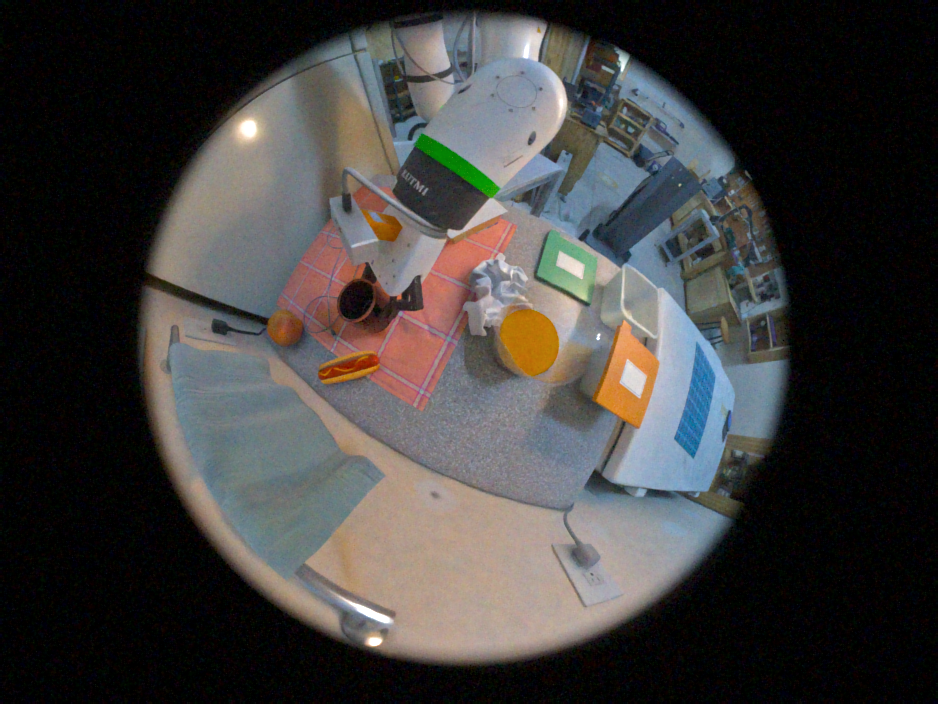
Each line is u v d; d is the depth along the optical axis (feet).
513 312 0.909
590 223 4.827
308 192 0.976
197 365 0.195
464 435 0.998
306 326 1.096
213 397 0.199
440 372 1.056
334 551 0.223
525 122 0.253
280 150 0.484
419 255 0.608
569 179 4.311
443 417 1.015
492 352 1.080
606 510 0.941
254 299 0.971
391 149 1.419
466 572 0.325
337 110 0.577
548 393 1.040
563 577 0.298
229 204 0.390
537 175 1.392
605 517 0.822
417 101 0.748
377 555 0.287
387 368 1.056
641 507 0.970
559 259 1.155
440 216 0.493
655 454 0.911
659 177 1.570
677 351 1.070
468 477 0.949
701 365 1.039
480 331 0.998
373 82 0.531
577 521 0.770
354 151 1.071
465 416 1.017
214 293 0.557
